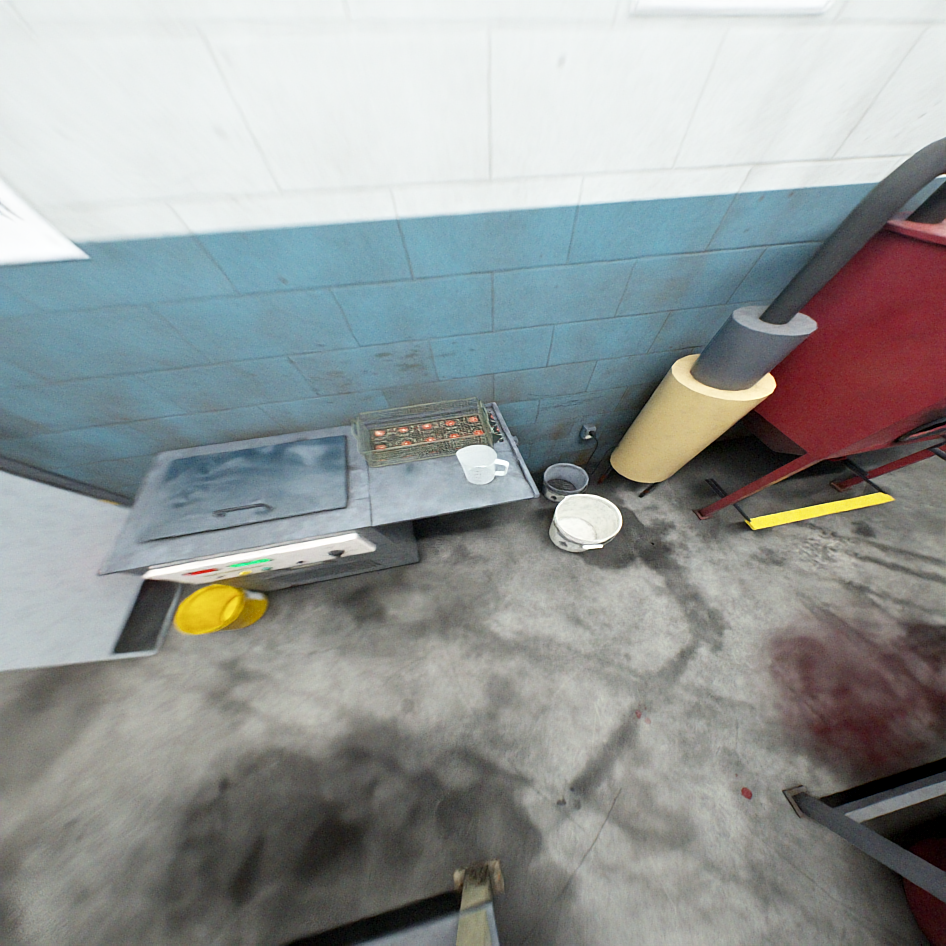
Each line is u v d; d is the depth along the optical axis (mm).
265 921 986
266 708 1323
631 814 1116
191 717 1308
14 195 542
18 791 1178
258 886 1029
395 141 578
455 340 1004
